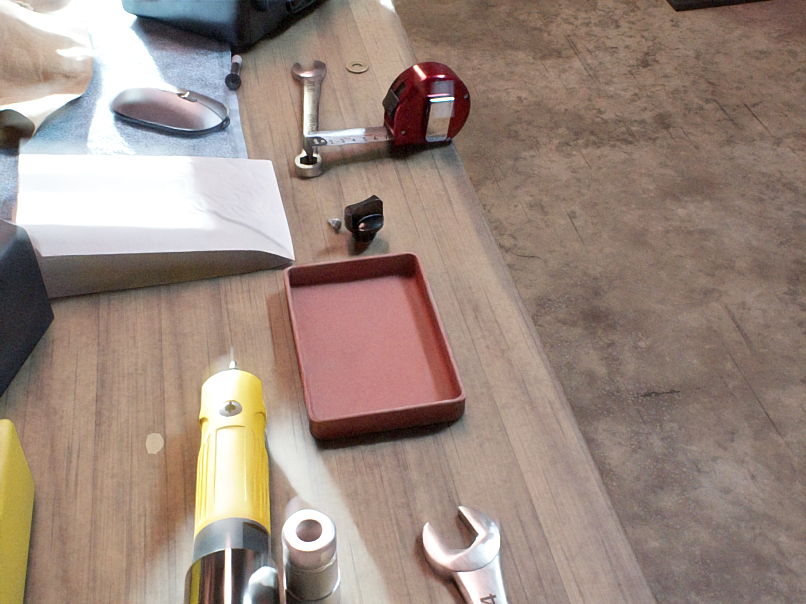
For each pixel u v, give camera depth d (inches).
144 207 29.41
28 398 25.69
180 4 38.78
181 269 29.20
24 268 25.90
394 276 29.06
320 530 19.67
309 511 19.69
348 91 37.02
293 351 26.93
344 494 23.44
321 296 28.41
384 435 24.76
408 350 26.80
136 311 28.10
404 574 21.88
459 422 25.08
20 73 36.13
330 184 32.66
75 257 28.74
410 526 22.78
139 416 25.23
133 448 24.47
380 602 21.38
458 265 29.63
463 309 28.19
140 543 22.48
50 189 29.37
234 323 27.74
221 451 22.16
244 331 27.50
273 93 36.88
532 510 23.13
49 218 28.22
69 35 38.01
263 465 22.41
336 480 23.73
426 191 32.39
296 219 31.26
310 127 34.70
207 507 21.15
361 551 22.30
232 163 32.31
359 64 38.42
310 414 24.22
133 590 21.63
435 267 29.56
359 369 26.27
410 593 21.54
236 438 22.45
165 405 25.49
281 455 24.29
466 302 28.41
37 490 23.58
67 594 21.59
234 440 22.39
